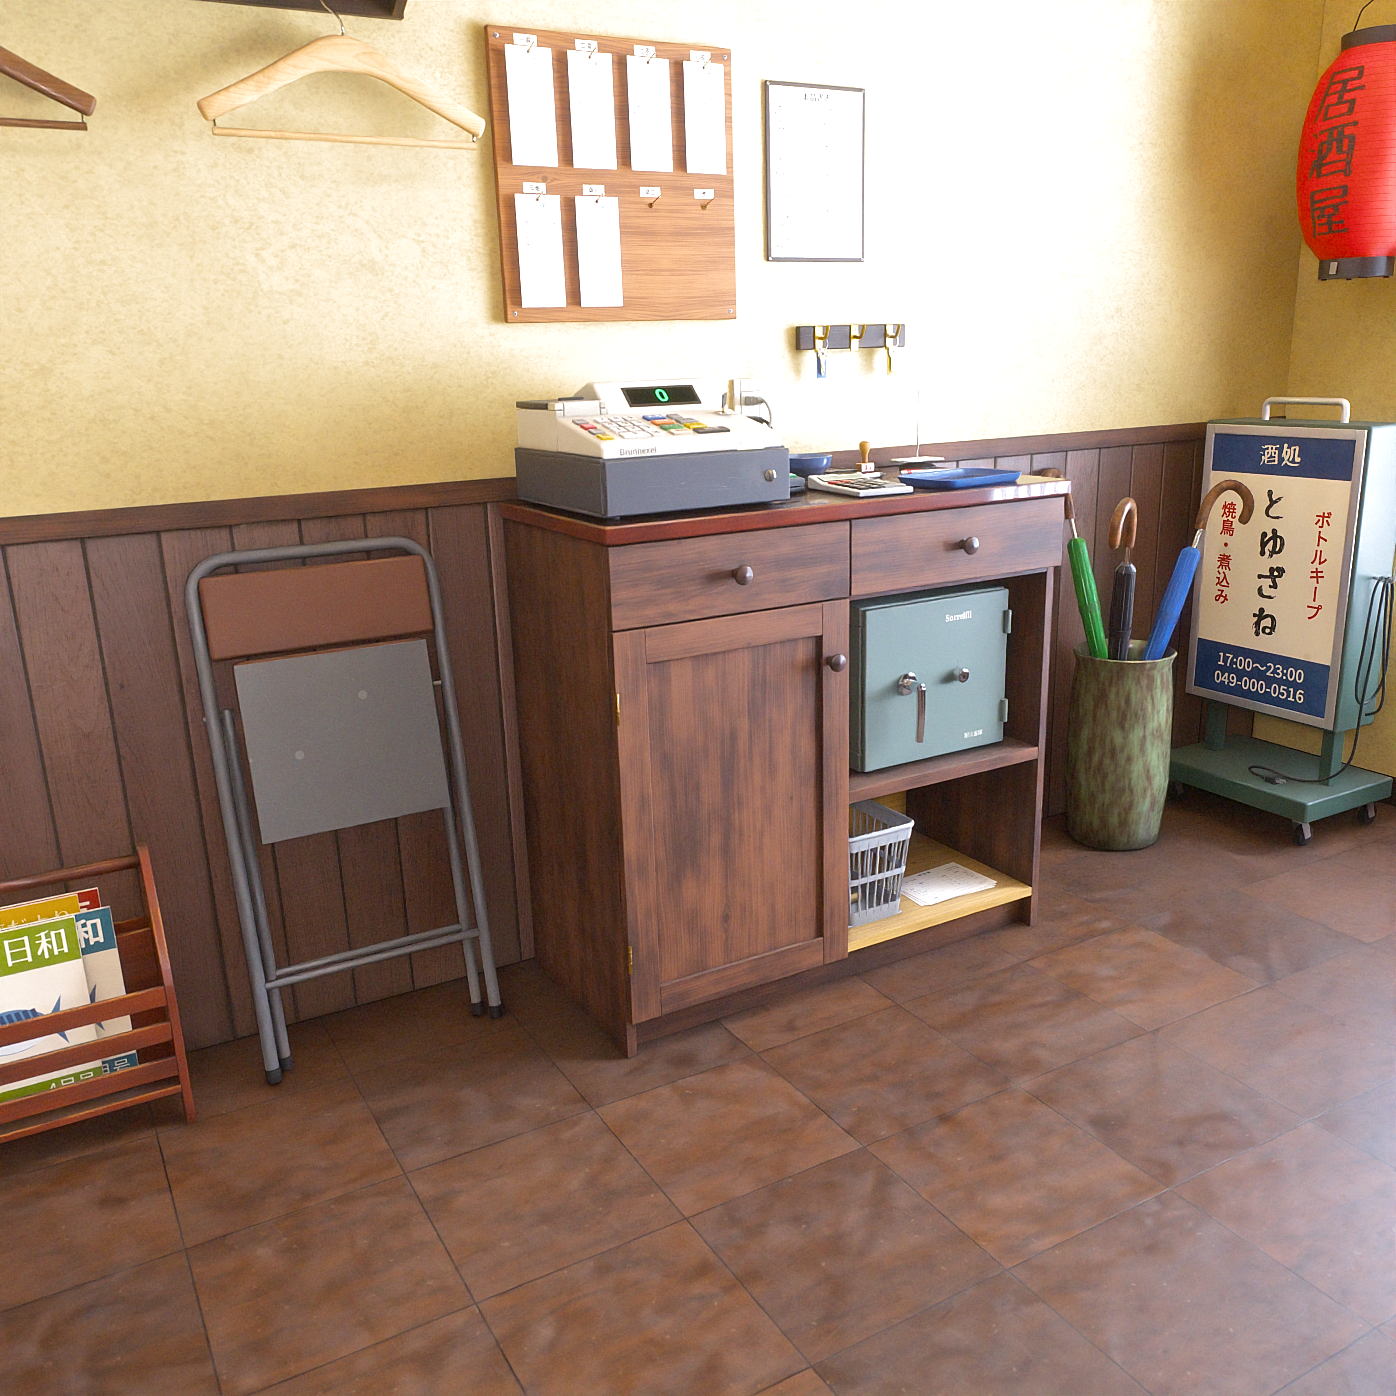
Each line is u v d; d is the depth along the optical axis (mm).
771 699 2069
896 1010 2231
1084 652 2928
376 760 2087
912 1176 1784
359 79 1944
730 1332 1511
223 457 1972
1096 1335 1489
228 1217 1743
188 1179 1827
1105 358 2851
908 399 2604
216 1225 1728
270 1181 1817
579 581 1956
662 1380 1444
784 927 2195
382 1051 2150
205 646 1981
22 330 1799
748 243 2340
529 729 2263
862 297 2491
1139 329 2883
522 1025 2220
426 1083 2051
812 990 2309
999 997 2264
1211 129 2852
